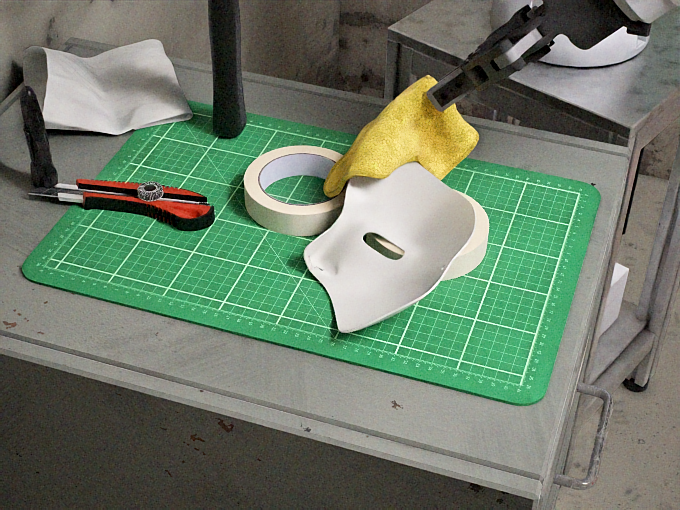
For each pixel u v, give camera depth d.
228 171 1.104
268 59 2.005
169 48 1.608
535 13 0.945
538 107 1.382
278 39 2.032
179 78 1.235
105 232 1.031
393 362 0.915
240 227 1.040
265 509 0.934
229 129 1.135
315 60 2.265
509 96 1.403
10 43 1.226
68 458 0.981
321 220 1.024
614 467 1.769
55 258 1.002
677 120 2.251
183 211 1.036
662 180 2.335
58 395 0.931
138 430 0.925
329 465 0.873
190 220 1.025
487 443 0.857
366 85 2.435
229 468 0.916
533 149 1.147
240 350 0.926
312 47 2.228
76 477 0.995
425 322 0.950
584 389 1.135
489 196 1.082
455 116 0.996
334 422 0.872
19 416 0.967
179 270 0.994
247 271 0.994
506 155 1.138
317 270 0.986
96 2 1.383
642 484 1.745
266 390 0.893
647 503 1.718
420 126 1.008
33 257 1.003
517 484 0.828
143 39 1.525
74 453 0.974
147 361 0.914
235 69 1.100
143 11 1.507
